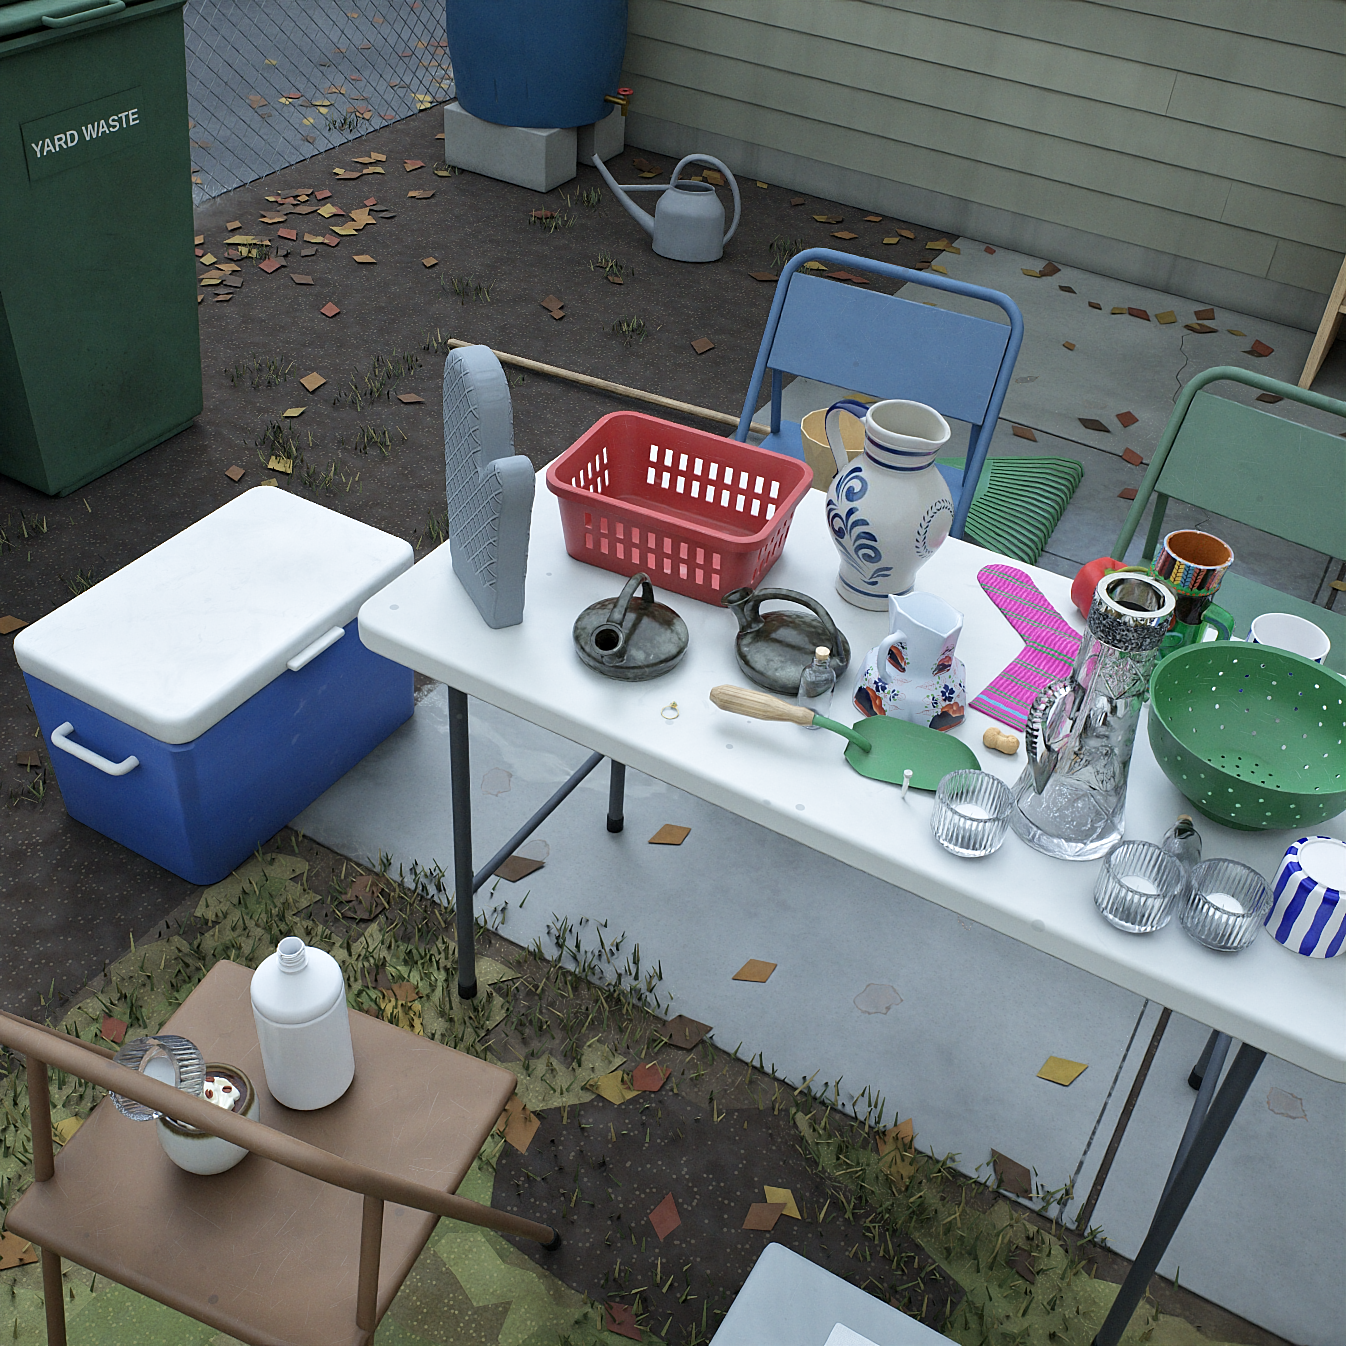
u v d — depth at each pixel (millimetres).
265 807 2457
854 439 2657
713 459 1960
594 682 1728
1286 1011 1414
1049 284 4502
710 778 1619
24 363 3009
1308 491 2324
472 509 1732
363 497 3351
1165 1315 1951
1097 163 4418
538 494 2035
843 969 2370
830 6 4578
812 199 4923
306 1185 1536
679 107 5019
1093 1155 2133
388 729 2715
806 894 2491
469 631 1788
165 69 3012
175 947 2317
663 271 4403
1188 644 1739
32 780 2586
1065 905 1502
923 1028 2289
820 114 4776
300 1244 1486
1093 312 4366
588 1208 2015
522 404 3728
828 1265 1973
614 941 2374
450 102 5428
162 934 2339
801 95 4777
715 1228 2004
